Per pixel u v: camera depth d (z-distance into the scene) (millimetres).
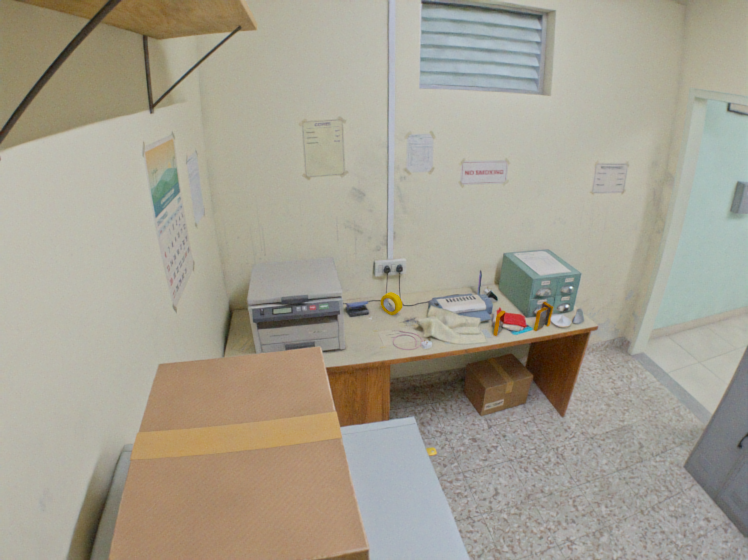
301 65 1879
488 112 2167
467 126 2179
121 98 905
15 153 489
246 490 416
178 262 1392
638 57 2177
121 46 878
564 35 2046
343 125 2050
